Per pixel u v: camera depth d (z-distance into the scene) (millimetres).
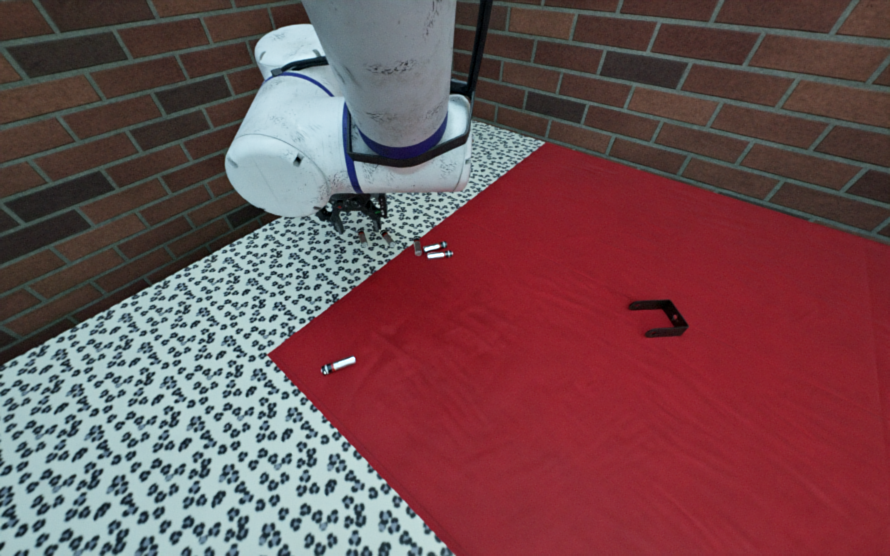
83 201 953
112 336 534
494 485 385
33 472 400
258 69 1145
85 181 937
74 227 964
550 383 471
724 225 715
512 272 624
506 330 534
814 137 792
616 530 355
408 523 362
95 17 816
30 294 957
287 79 343
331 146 314
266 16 1092
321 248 678
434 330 535
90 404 457
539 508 369
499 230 711
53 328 1035
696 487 382
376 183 342
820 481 385
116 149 957
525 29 1054
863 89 708
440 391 464
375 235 705
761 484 383
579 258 648
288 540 353
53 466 404
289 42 371
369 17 150
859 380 469
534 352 505
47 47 781
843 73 713
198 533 358
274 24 1120
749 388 463
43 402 460
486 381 474
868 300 569
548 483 386
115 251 1067
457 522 361
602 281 605
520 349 509
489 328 537
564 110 1119
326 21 160
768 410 441
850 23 672
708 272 618
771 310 556
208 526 362
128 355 510
